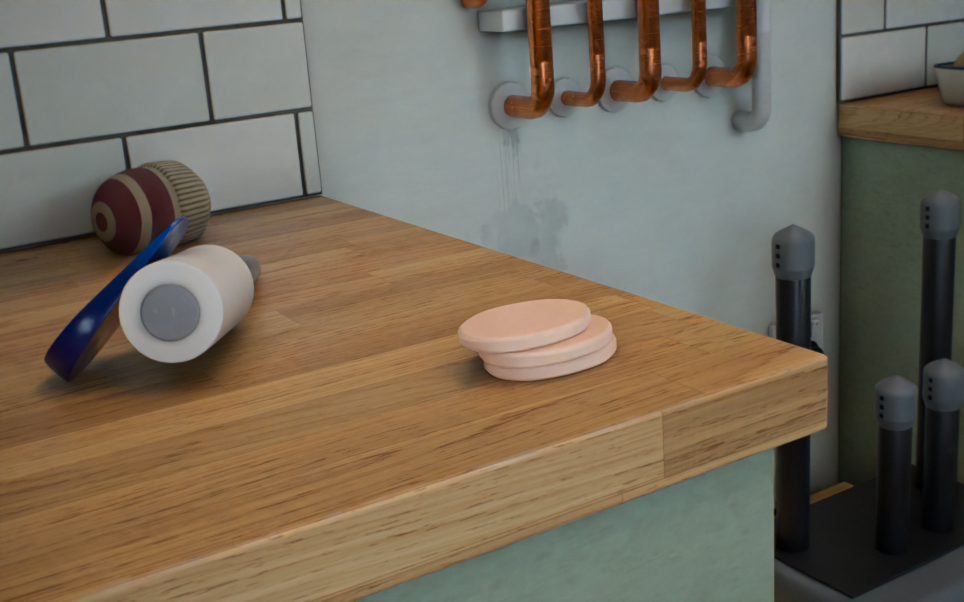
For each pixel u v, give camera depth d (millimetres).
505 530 498
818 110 1403
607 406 539
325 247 883
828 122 1416
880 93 1441
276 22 1030
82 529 456
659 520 579
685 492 584
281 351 651
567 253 1251
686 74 1287
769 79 1288
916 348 1398
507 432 518
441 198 1158
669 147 1295
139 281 590
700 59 1206
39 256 926
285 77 1041
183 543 439
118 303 607
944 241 1201
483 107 1162
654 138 1282
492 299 718
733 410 555
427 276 781
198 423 556
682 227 1328
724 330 630
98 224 896
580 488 515
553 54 1192
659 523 579
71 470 513
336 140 1088
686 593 599
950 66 1309
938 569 1129
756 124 1307
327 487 477
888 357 1438
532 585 545
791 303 1105
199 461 512
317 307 730
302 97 1053
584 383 569
